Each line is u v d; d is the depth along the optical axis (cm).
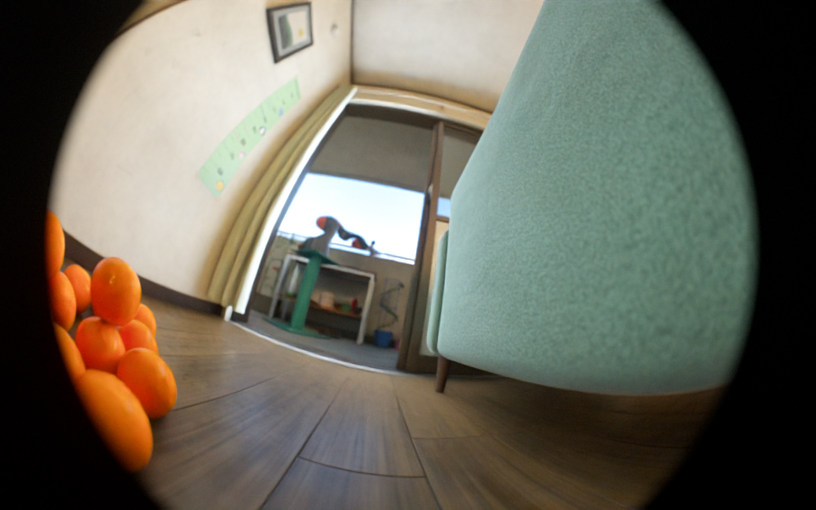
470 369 83.9
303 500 6.0
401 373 78.3
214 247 67.6
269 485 6.1
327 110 127.0
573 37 9.9
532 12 62.8
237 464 6.6
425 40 117.9
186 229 49.0
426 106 159.9
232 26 25.3
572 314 13.9
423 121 165.9
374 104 157.8
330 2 63.5
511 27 84.8
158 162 28.3
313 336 140.2
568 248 16.3
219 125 50.7
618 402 19.8
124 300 5.7
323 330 216.3
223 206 69.1
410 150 255.8
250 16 28.5
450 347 43.2
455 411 36.9
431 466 15.2
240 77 47.8
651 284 6.3
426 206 123.1
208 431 8.3
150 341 9.3
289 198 118.5
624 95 6.9
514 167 30.3
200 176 50.5
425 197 125.9
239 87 50.7
